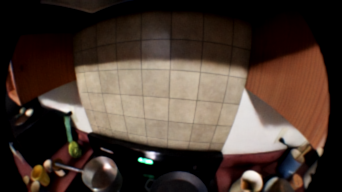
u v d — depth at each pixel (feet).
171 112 1.378
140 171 1.678
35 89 0.690
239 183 1.006
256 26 0.707
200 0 0.693
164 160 1.547
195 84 1.179
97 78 1.333
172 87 1.236
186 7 0.821
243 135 1.399
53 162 1.082
